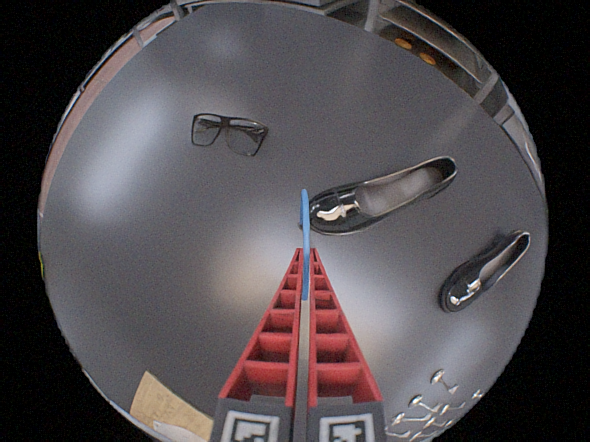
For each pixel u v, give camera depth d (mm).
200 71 453
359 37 471
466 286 322
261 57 455
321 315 92
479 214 387
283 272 376
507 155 413
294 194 397
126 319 362
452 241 379
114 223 395
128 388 330
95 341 349
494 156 411
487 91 430
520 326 328
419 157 407
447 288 341
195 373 346
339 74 442
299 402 337
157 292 372
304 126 419
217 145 415
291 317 93
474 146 414
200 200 398
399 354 348
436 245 379
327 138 414
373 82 439
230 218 392
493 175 402
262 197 397
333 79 439
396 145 411
